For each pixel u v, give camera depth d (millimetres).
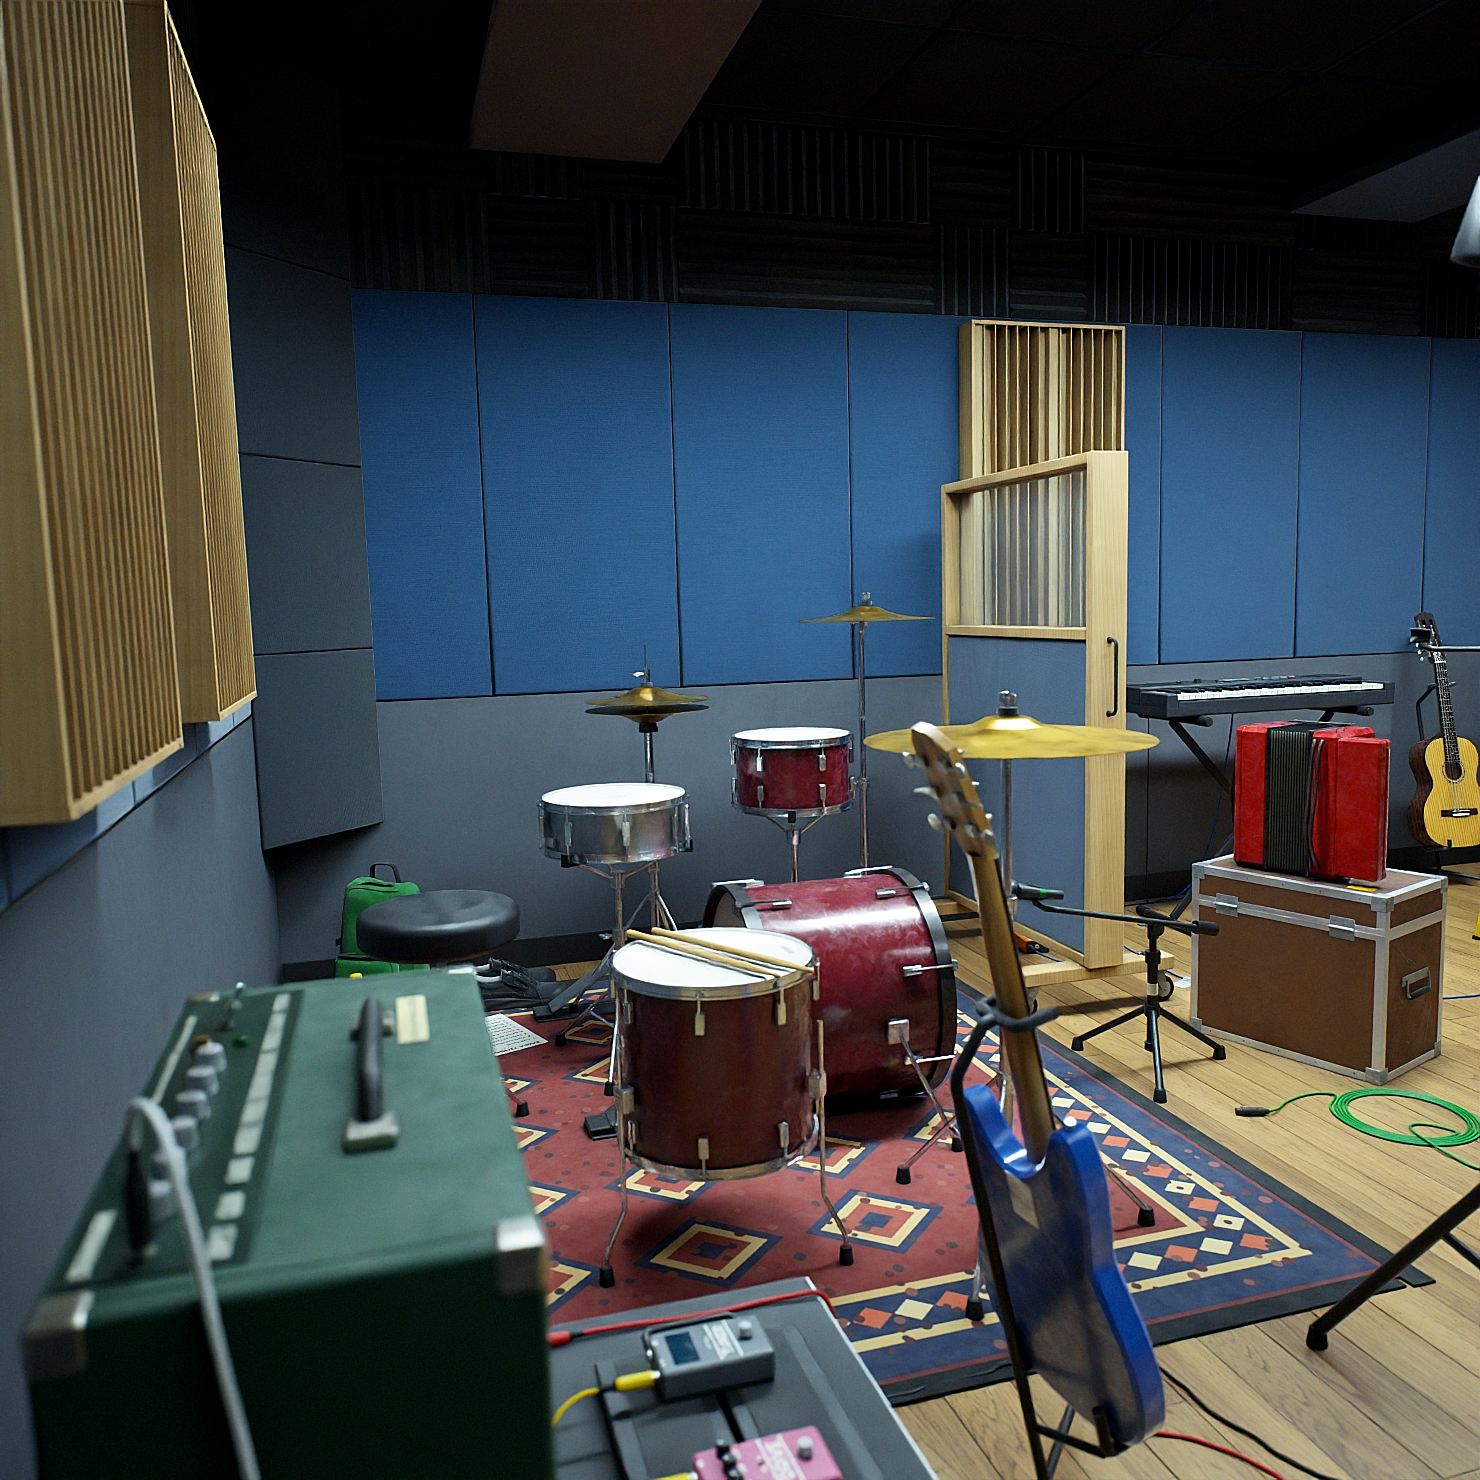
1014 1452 1658
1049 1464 1558
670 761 4025
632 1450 1105
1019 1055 1433
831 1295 2035
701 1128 2026
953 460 4208
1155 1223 2239
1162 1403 1375
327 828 3569
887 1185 2412
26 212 994
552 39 2956
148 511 1458
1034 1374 1822
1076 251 4275
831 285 4018
